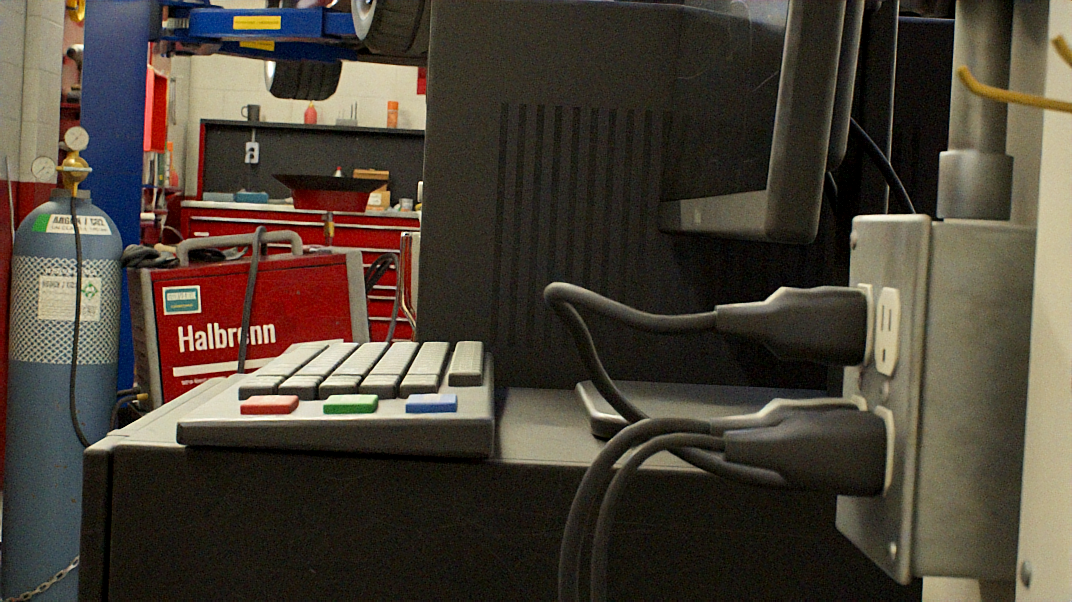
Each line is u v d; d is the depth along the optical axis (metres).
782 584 0.893
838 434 0.654
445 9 1.364
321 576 0.889
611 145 1.369
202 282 4.247
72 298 4.192
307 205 9.750
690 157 1.172
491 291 1.371
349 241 11.290
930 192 1.374
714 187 1.024
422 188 1.372
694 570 0.892
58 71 8.106
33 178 7.781
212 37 6.023
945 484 0.635
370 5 5.247
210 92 11.986
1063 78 0.586
